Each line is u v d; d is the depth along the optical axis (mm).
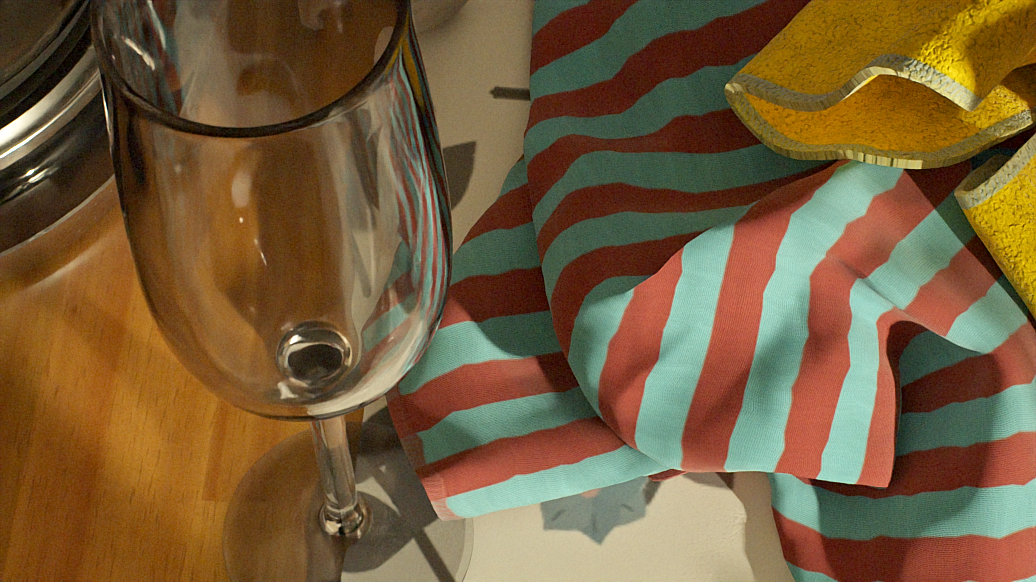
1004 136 642
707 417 615
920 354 638
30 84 647
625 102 674
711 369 619
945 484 621
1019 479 615
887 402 628
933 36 589
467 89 695
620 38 678
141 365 660
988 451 616
